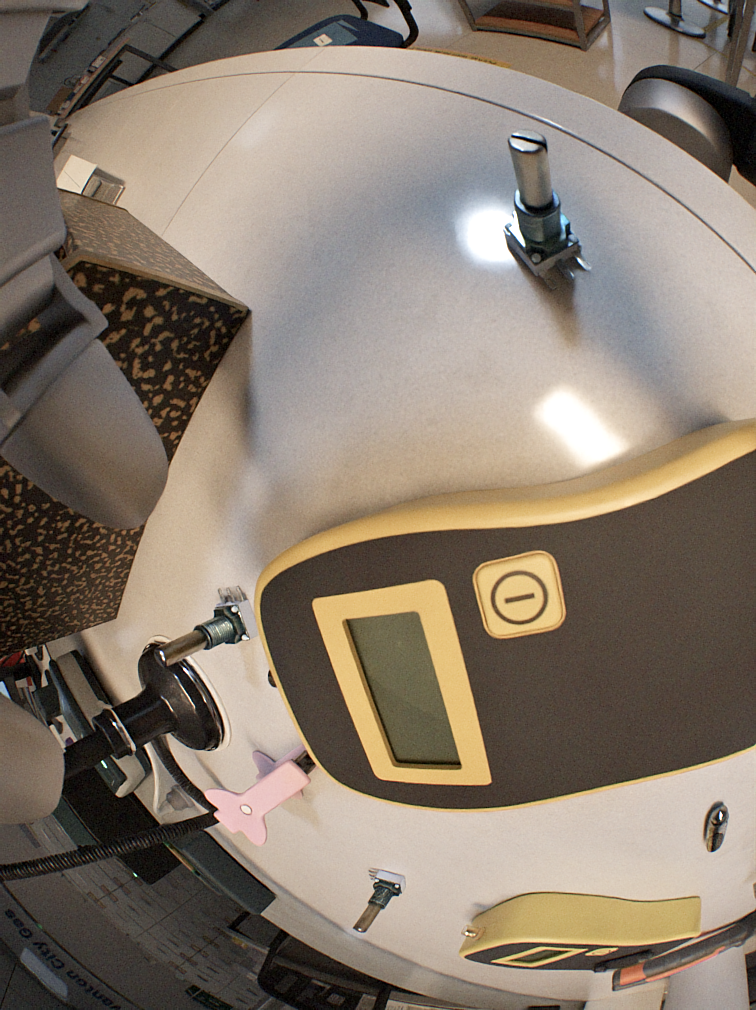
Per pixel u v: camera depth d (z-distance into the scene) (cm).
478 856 8.9
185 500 12.8
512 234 6.2
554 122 5.6
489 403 7.8
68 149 30.2
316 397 9.7
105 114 21.7
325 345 9.5
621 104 10.4
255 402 10.7
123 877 121.5
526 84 5.5
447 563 5.7
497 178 6.8
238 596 11.6
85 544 11.8
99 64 60.0
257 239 10.2
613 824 6.6
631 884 5.8
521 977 7.7
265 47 98.4
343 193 8.7
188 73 12.6
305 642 7.1
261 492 10.9
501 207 6.9
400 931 11.6
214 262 11.2
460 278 7.7
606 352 6.5
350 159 8.4
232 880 16.1
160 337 8.8
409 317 8.4
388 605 6.2
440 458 8.4
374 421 9.1
